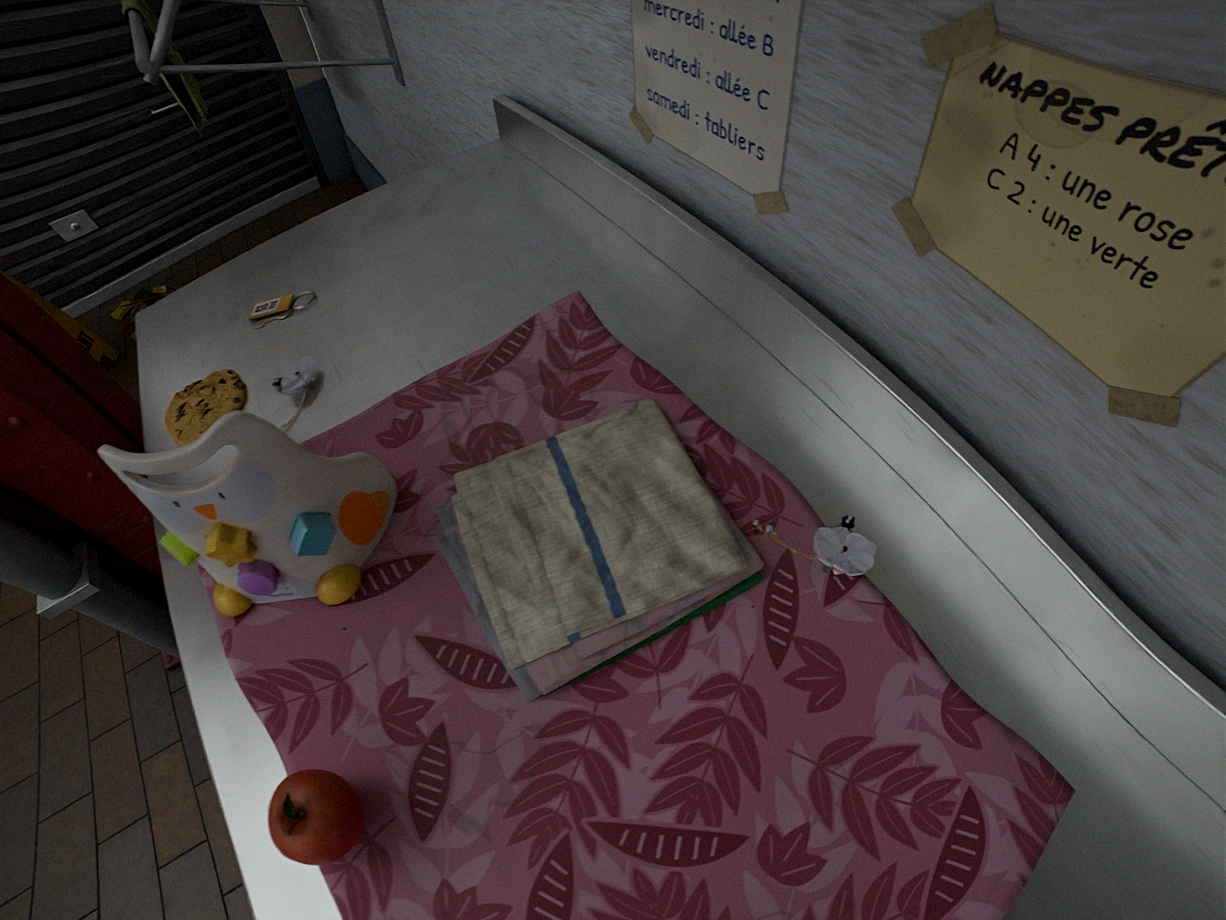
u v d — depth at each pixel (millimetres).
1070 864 299
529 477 472
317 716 387
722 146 495
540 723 382
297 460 366
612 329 581
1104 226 250
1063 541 353
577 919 310
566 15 566
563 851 335
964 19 254
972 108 279
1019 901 291
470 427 523
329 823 301
